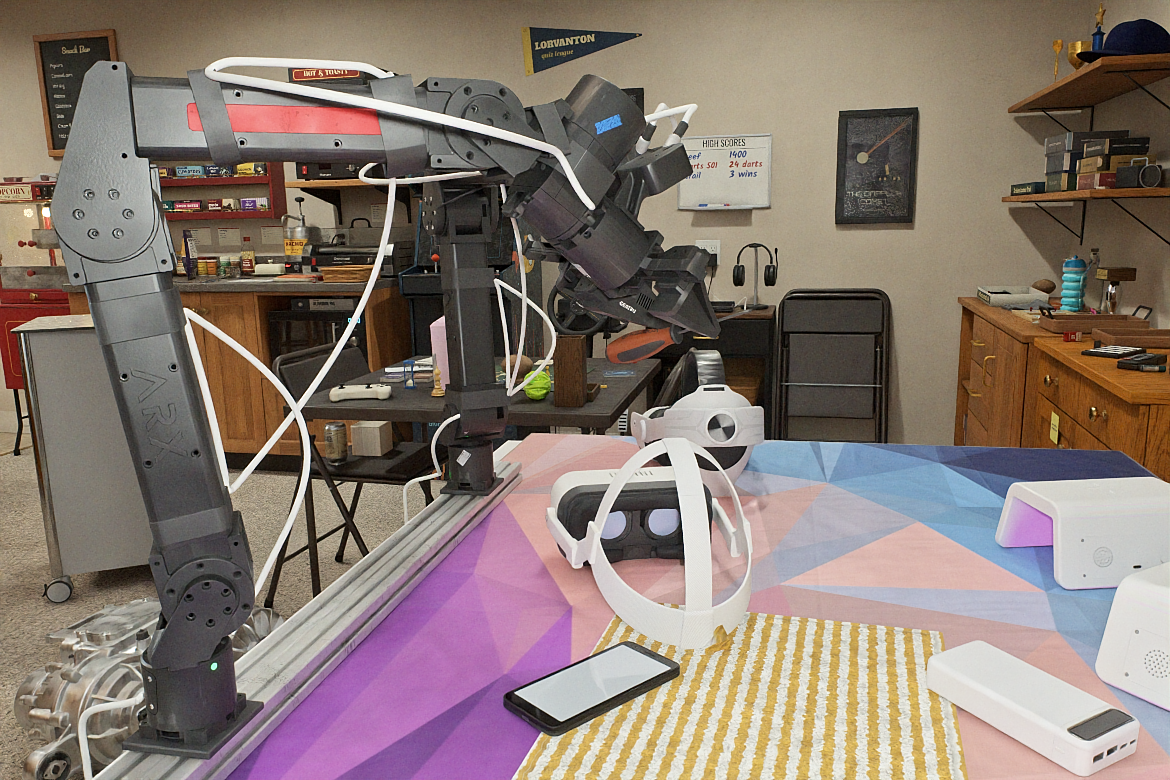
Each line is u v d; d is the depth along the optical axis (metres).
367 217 4.571
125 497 2.913
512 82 4.265
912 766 0.651
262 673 0.751
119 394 0.591
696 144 4.116
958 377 4.009
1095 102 3.444
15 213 5.062
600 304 0.774
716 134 4.095
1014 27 3.734
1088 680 0.773
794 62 3.958
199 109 0.574
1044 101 3.378
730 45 4.006
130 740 0.646
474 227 1.176
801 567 1.032
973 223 3.917
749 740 0.688
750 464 1.462
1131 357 2.134
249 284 4.104
